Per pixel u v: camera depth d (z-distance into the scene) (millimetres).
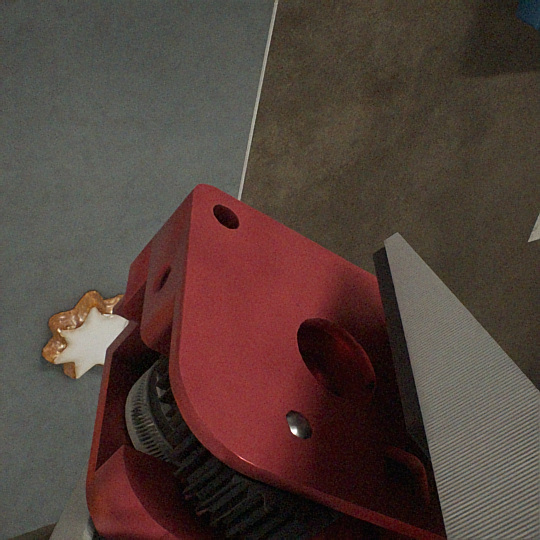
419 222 2009
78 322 458
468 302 2386
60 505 562
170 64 400
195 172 451
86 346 468
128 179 428
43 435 509
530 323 2717
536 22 1524
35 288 436
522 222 2290
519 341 2752
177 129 427
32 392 481
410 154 1835
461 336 68
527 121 2012
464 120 1870
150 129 417
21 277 427
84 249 440
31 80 363
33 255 423
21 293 433
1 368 456
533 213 2296
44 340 462
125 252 457
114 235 446
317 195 1745
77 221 426
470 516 51
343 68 1568
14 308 436
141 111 407
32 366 469
